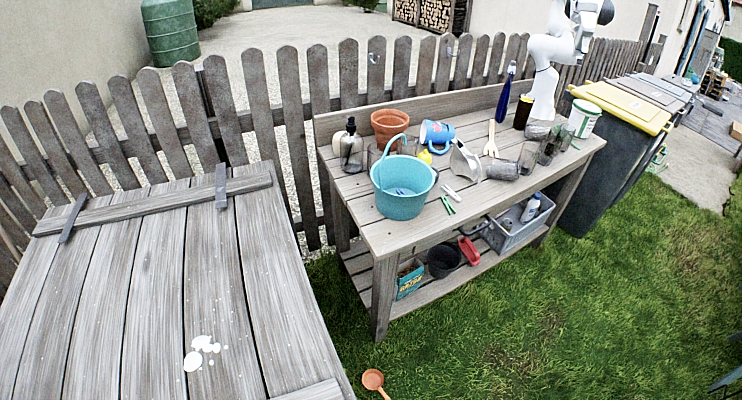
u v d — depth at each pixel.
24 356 0.228
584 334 0.975
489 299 1.213
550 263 1.378
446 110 1.164
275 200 0.721
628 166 1.148
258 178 0.764
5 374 0.180
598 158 1.296
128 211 0.596
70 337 0.305
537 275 1.339
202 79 0.830
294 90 0.942
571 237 1.553
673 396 0.613
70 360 0.269
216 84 0.807
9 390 0.163
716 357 0.668
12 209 0.571
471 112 1.250
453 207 0.741
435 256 1.186
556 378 0.831
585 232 1.467
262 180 0.757
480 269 1.162
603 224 1.599
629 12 3.170
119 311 0.386
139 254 0.514
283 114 0.979
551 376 0.851
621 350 0.888
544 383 0.820
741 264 1.061
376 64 1.036
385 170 0.763
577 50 0.771
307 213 1.255
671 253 1.291
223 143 0.972
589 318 1.073
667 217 1.597
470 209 0.734
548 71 1.120
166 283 0.468
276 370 0.365
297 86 0.940
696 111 3.732
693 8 3.058
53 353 0.263
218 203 0.662
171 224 0.607
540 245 1.458
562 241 1.491
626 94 1.327
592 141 1.065
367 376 0.926
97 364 0.285
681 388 0.612
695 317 0.901
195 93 0.787
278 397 0.314
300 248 1.358
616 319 1.026
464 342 1.055
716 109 4.001
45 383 0.212
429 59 1.133
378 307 0.826
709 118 3.492
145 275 0.472
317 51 0.910
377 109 1.002
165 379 0.308
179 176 0.885
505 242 1.165
